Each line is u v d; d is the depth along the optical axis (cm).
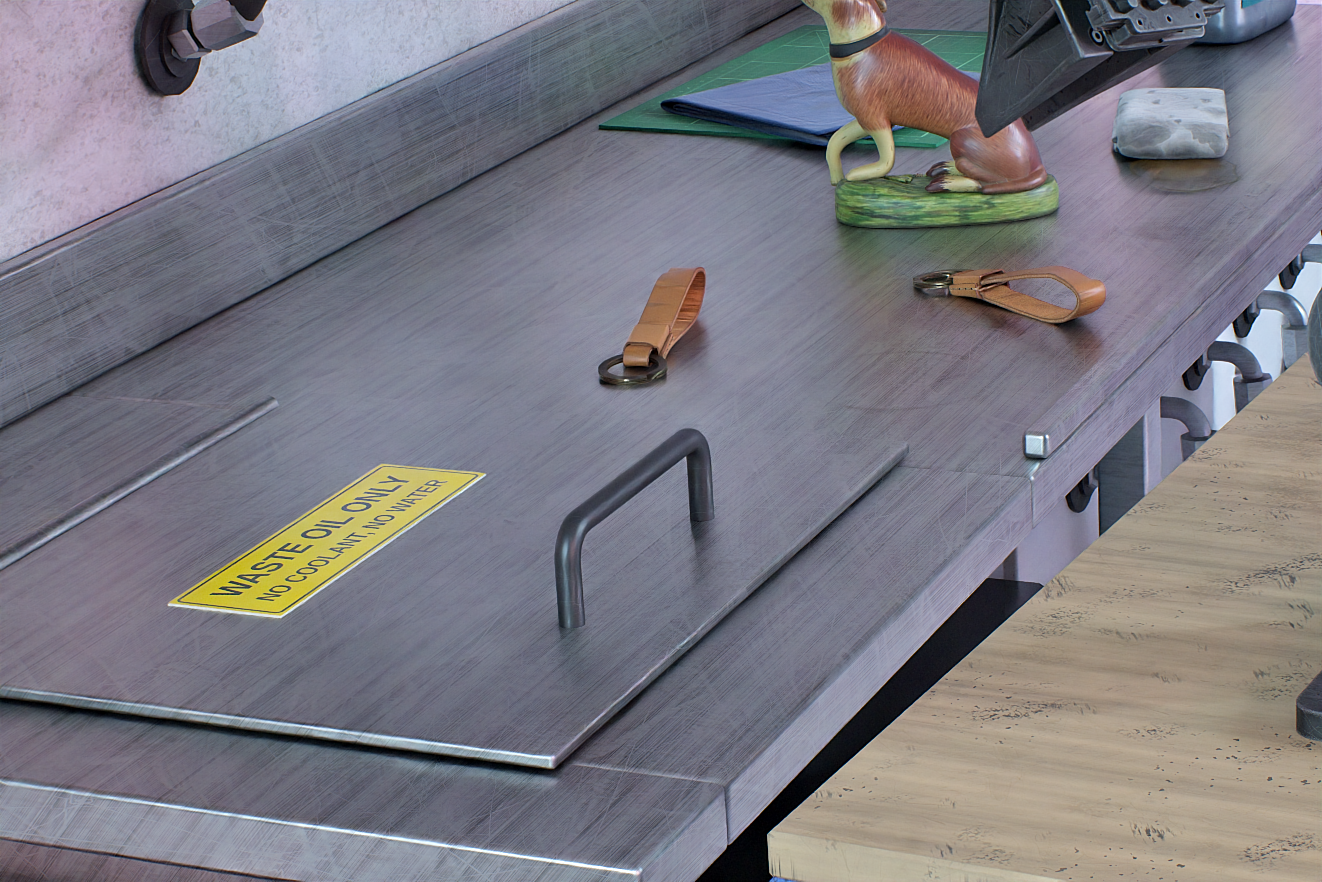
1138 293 165.5
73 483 147.5
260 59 176.5
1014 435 146.0
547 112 203.6
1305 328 202.4
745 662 123.3
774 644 124.7
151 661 125.0
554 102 204.4
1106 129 198.2
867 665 124.7
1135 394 153.5
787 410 151.2
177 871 124.6
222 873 123.8
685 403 153.1
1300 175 180.5
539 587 129.9
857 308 165.9
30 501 145.5
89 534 138.8
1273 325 211.7
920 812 106.1
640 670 121.3
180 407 157.1
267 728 119.2
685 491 139.5
